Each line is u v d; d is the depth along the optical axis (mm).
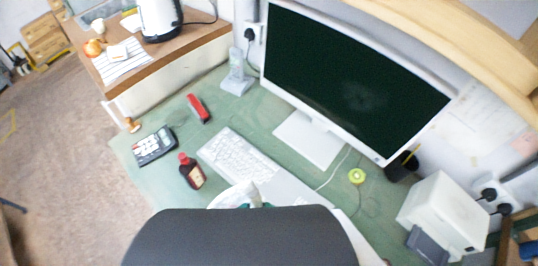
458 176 545
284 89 644
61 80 1891
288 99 665
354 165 658
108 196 1244
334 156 660
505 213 408
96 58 674
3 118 1545
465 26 182
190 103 753
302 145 675
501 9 234
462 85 397
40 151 1372
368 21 481
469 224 402
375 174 643
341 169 648
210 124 716
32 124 1525
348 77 455
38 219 1066
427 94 340
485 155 435
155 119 717
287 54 538
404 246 513
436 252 444
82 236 1070
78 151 1410
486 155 433
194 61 806
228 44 895
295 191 586
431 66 434
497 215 479
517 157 355
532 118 151
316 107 599
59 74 1955
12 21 1611
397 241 523
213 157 624
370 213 571
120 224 1154
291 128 710
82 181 1279
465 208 428
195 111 734
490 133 395
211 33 777
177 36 751
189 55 765
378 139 507
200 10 894
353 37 381
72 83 1858
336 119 573
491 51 173
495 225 500
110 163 1381
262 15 715
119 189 1281
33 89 1811
